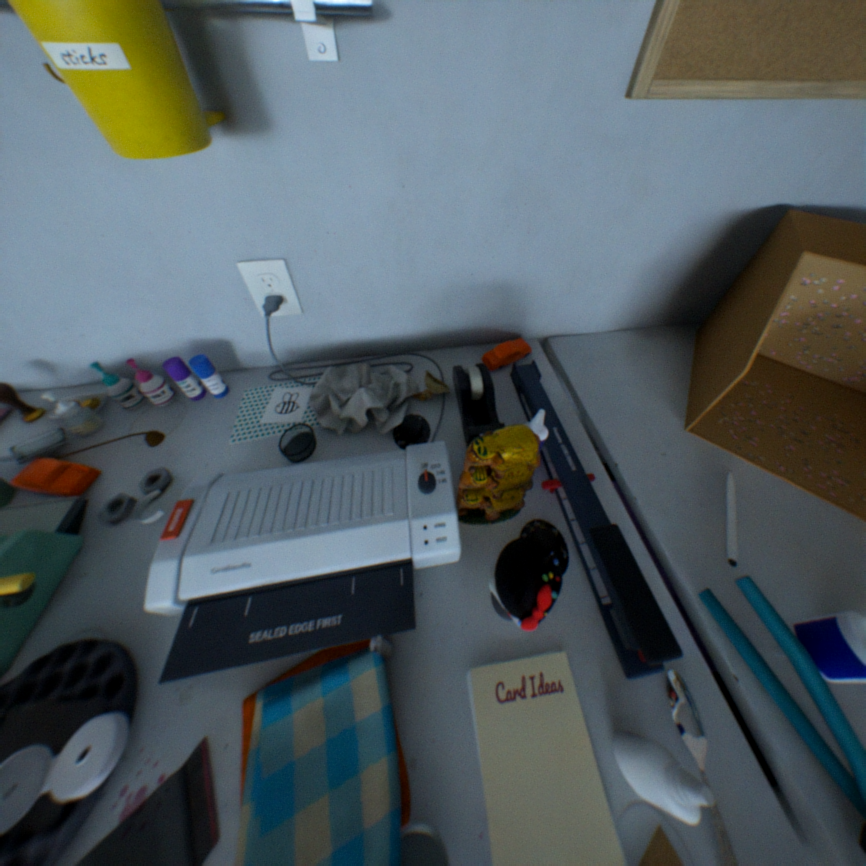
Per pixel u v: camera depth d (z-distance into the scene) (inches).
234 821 10.20
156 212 16.37
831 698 10.41
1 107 12.94
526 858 9.77
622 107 16.54
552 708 11.99
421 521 14.11
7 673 12.51
